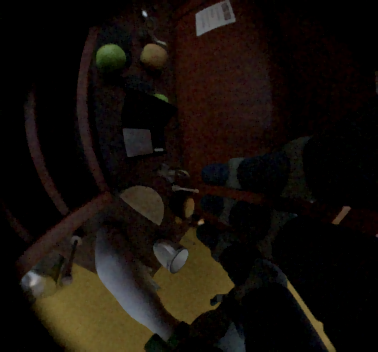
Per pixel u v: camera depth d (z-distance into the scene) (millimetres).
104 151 62
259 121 125
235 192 259
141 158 139
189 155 262
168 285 180
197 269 252
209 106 148
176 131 214
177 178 273
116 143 78
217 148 211
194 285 191
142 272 62
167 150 206
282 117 91
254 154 176
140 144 117
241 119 141
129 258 58
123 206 115
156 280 188
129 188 111
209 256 305
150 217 161
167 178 210
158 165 190
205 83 105
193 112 172
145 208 147
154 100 71
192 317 84
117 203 102
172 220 274
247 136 160
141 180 152
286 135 109
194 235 418
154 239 197
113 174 89
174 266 177
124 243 77
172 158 232
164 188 225
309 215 65
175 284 188
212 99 133
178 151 250
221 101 130
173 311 95
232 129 166
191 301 136
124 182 113
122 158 99
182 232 341
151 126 126
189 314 93
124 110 51
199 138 215
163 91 107
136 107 62
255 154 174
